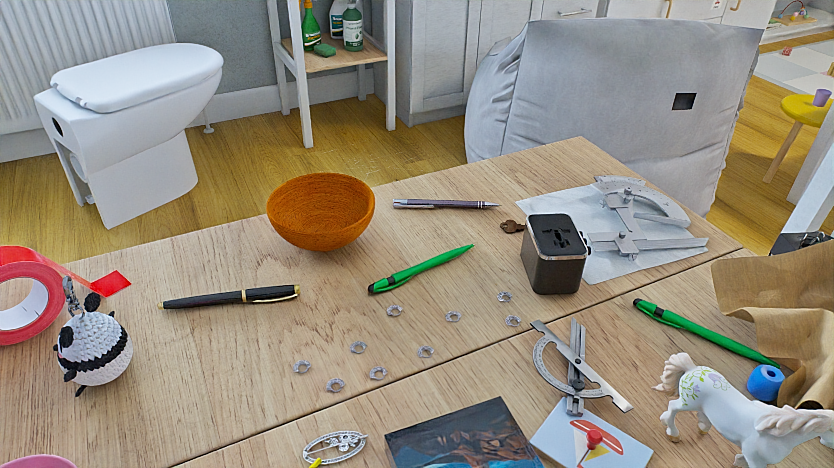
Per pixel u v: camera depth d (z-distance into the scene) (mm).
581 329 559
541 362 515
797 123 2064
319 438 465
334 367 525
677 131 1646
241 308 583
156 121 1822
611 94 1581
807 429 373
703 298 604
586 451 453
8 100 2027
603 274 631
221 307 583
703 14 2916
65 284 453
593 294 607
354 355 537
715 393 422
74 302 465
